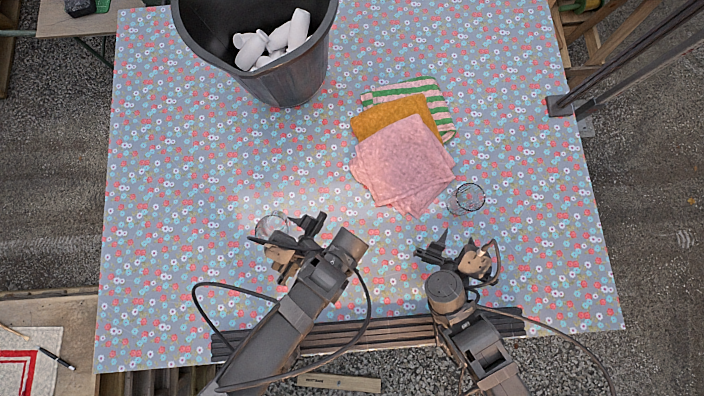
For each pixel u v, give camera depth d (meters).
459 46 0.856
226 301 0.743
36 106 1.830
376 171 0.747
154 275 0.758
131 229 0.781
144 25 0.893
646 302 1.548
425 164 0.743
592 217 0.759
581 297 0.725
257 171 0.802
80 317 0.859
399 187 0.751
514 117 0.813
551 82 0.829
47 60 1.896
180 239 0.774
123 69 0.868
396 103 0.762
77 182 1.738
